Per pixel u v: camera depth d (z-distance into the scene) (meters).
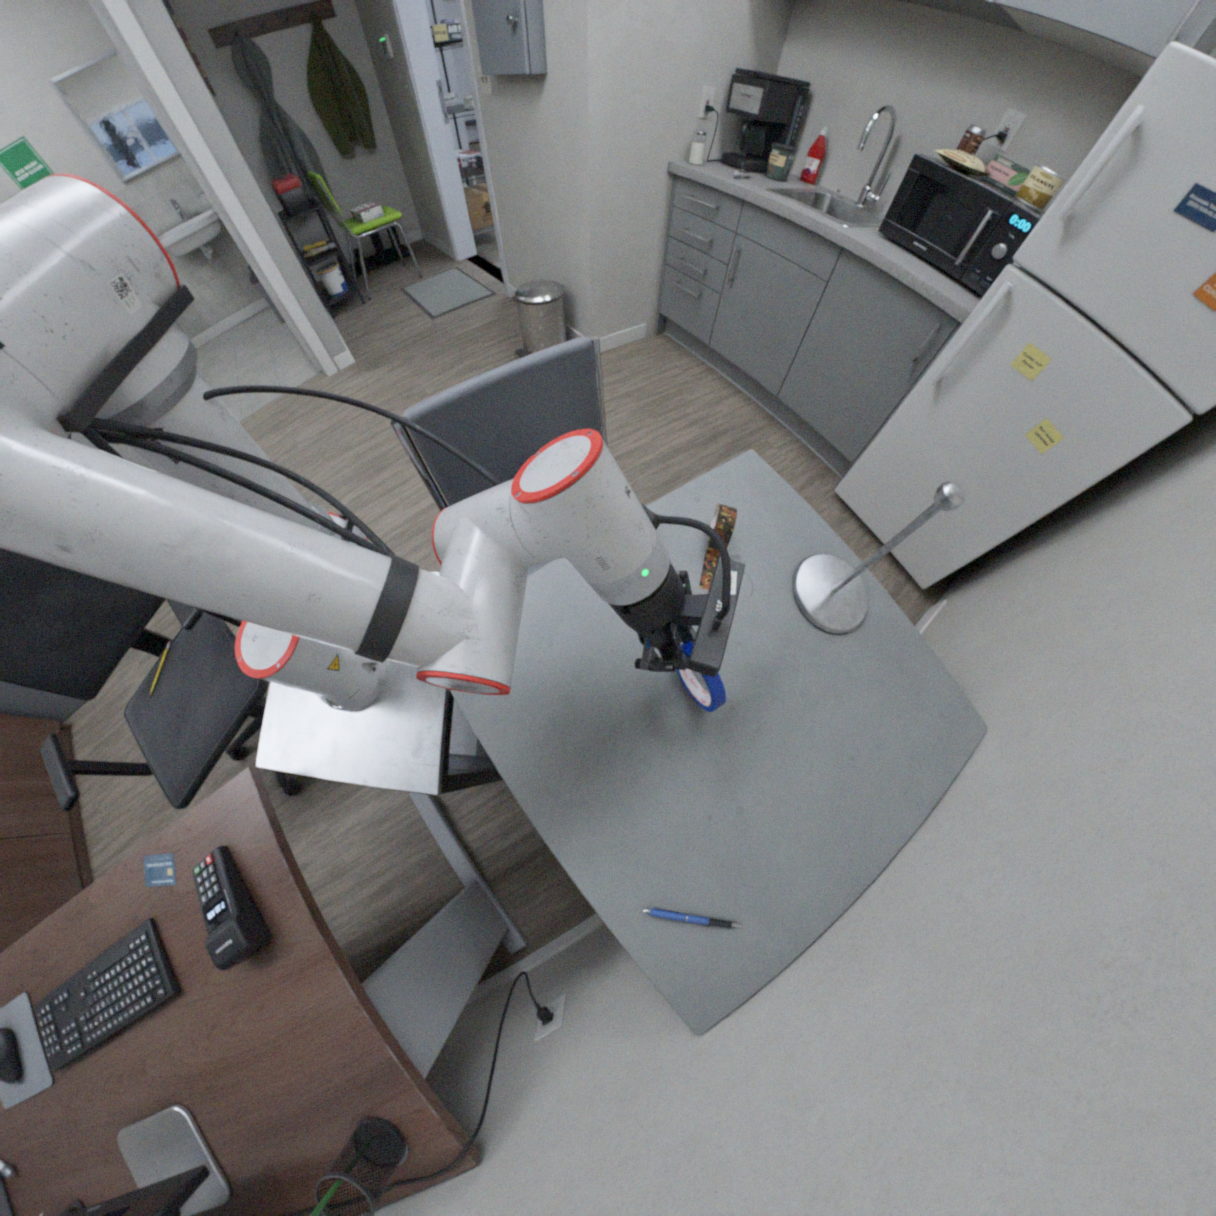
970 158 0.576
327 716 0.586
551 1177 0.259
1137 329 0.425
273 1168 0.258
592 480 0.252
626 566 0.311
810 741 0.513
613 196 1.158
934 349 0.908
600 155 0.990
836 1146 0.176
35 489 0.103
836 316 1.111
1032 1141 0.103
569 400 0.695
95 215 0.103
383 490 1.548
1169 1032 0.093
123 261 0.126
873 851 0.456
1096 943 0.171
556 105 0.888
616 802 0.486
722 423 1.708
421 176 1.938
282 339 2.076
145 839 0.993
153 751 0.715
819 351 1.264
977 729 0.515
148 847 0.414
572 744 0.511
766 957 0.410
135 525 0.139
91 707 1.155
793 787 0.491
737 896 0.442
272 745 0.562
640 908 0.437
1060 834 0.276
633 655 0.554
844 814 0.476
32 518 0.105
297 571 0.201
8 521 0.098
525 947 0.988
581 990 0.663
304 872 1.023
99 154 0.905
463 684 0.295
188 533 0.158
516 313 2.049
